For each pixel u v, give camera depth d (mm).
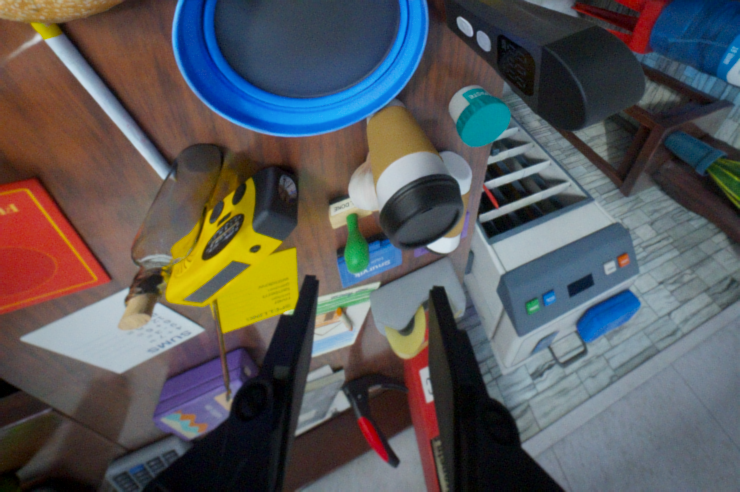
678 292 763
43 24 155
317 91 234
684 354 662
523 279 541
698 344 675
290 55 210
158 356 321
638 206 975
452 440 78
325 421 584
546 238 607
